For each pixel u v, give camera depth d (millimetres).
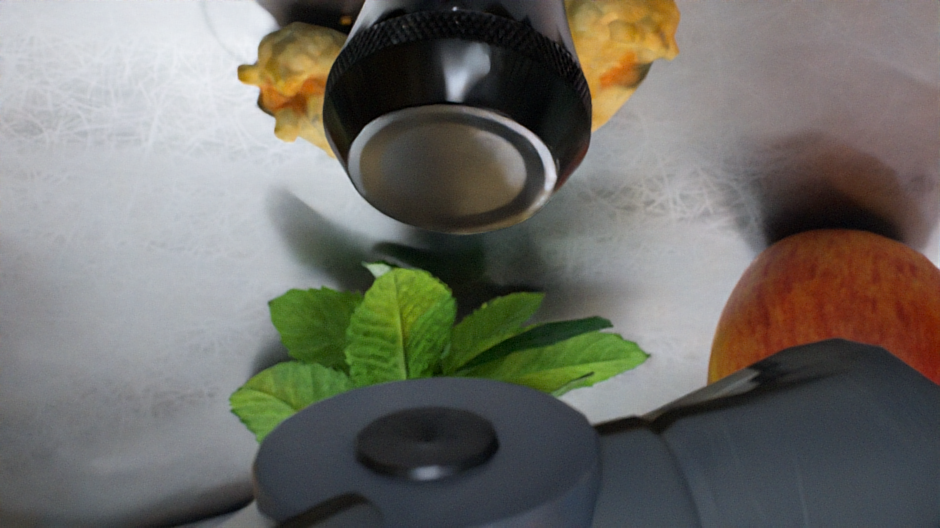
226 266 464
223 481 567
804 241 416
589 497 77
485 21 255
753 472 80
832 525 80
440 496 75
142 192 439
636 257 448
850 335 392
